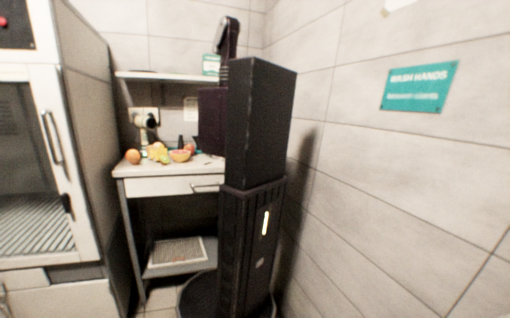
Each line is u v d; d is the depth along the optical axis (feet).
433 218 1.521
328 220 2.725
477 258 1.264
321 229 2.874
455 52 1.284
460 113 1.302
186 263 4.358
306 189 3.154
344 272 2.485
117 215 3.697
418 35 1.489
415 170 1.631
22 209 3.568
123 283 3.670
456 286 1.383
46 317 2.859
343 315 2.517
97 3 3.165
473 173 1.264
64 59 1.902
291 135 3.431
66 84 1.944
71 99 2.051
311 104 2.865
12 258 2.381
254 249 2.424
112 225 3.342
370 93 1.967
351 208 2.336
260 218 2.290
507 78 1.064
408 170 1.687
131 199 4.725
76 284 2.780
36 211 3.518
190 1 3.506
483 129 1.195
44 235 2.901
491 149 1.167
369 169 2.068
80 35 2.298
